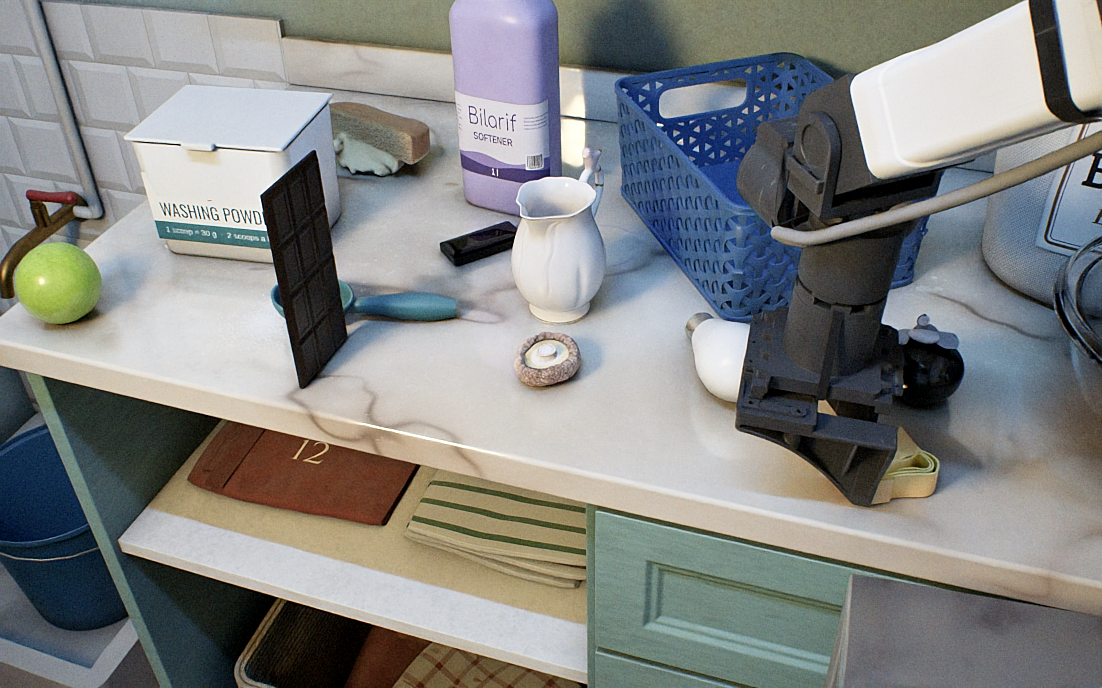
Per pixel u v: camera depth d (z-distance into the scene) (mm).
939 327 874
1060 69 407
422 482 1153
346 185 1099
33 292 875
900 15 1031
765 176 659
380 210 1055
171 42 1339
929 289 918
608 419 797
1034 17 412
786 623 788
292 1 1255
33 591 1639
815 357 655
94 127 1473
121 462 1083
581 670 956
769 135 656
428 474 1162
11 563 1590
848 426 660
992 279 928
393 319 908
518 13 911
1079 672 566
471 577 1046
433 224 1030
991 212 907
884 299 633
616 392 822
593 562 842
